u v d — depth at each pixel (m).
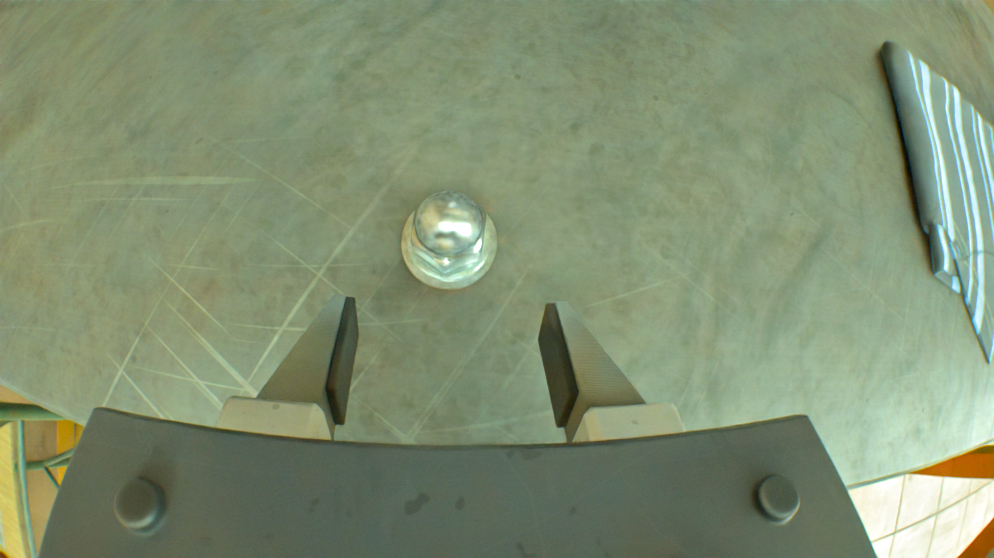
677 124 0.153
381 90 0.146
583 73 0.154
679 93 0.156
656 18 0.165
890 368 0.139
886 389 0.137
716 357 0.134
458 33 0.154
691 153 0.150
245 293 0.127
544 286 0.135
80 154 0.132
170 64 0.144
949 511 0.974
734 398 0.132
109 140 0.134
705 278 0.140
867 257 0.149
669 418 0.072
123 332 0.120
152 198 0.131
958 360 0.144
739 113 0.157
